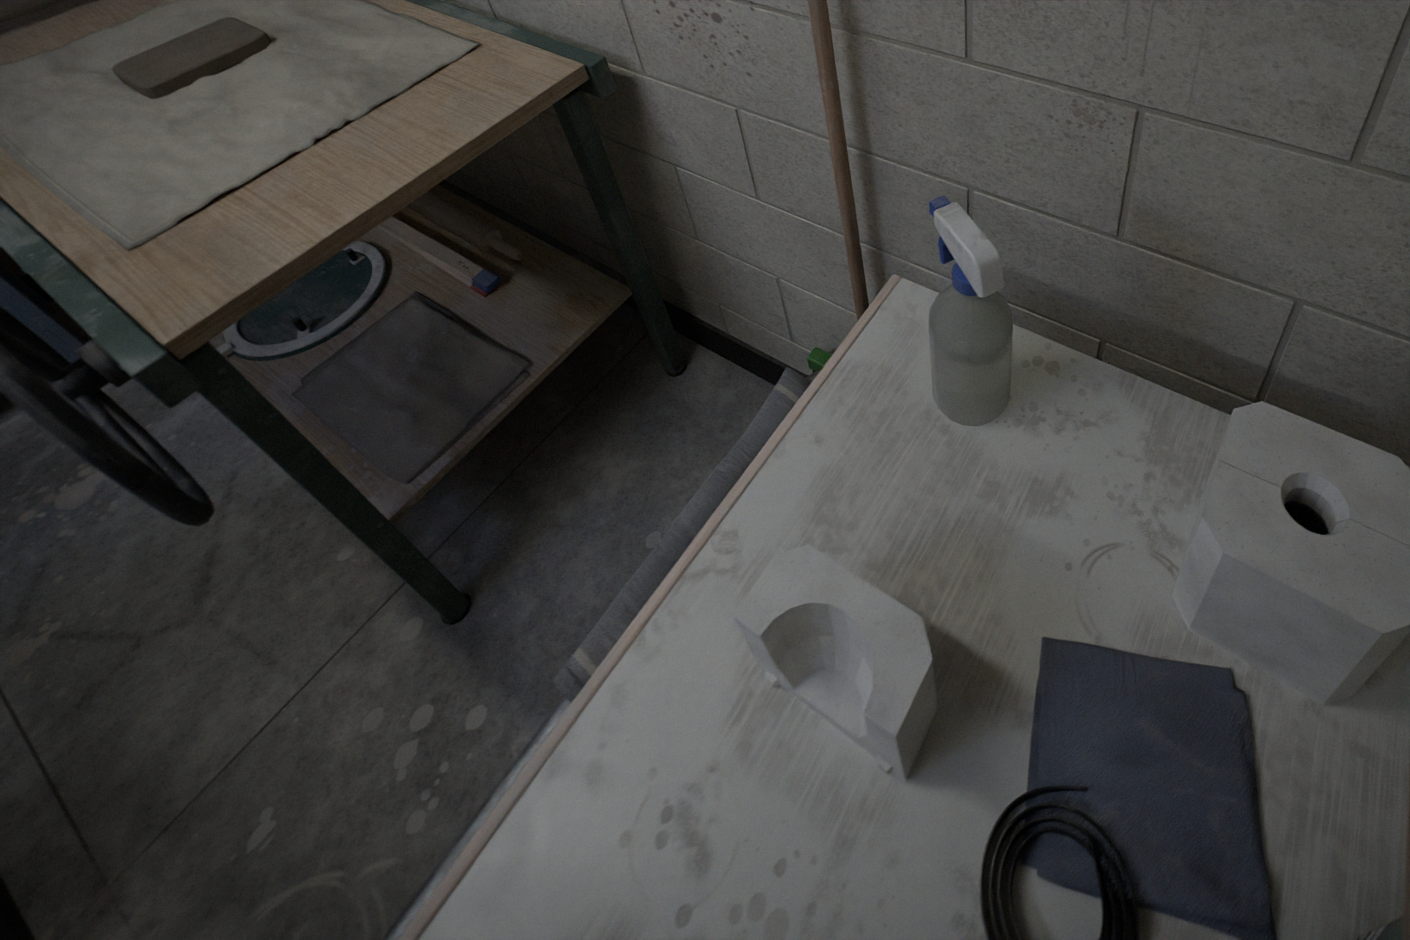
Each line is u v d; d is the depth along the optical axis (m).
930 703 0.549
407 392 1.432
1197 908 0.485
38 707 1.341
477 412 1.386
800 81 1.086
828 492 0.717
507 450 1.644
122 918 1.124
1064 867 0.502
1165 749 0.545
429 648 1.356
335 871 1.141
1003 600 0.634
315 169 1.066
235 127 1.155
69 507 1.623
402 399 1.421
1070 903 0.496
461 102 1.170
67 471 1.690
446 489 1.584
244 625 1.412
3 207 1.060
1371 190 0.724
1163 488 0.696
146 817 1.211
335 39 1.353
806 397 0.798
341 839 1.168
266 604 1.437
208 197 1.022
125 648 1.401
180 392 0.858
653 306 1.619
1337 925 0.482
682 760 0.567
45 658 1.401
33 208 1.046
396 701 1.298
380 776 1.221
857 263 1.185
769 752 0.567
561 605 1.394
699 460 1.595
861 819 0.534
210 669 1.361
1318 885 0.496
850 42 0.988
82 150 1.138
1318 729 0.555
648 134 1.404
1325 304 0.825
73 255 0.965
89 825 1.210
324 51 1.320
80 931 1.116
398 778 1.217
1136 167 0.858
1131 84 0.801
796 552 0.575
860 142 1.092
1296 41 0.684
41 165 1.116
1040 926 0.490
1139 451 0.725
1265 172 0.774
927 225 1.117
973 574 0.652
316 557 1.496
